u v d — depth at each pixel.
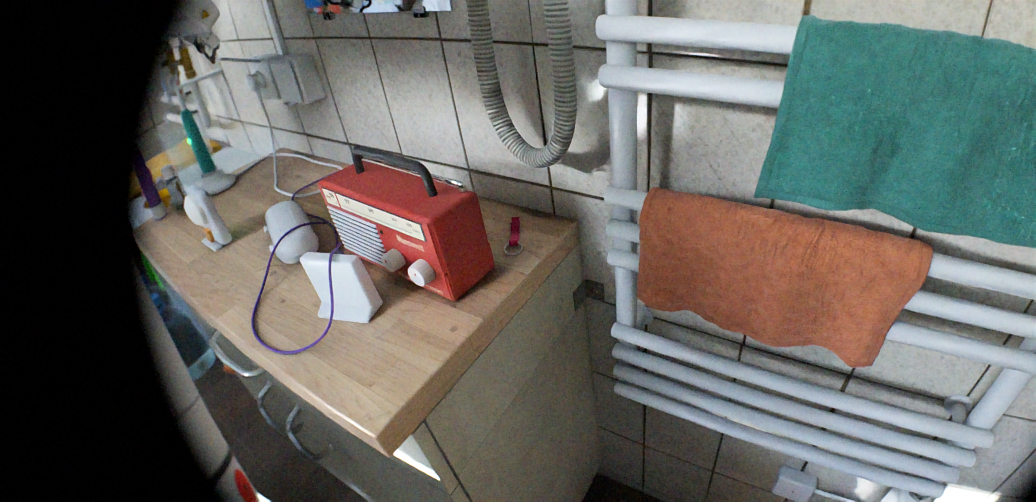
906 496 0.561
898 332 0.413
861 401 0.489
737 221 0.417
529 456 0.657
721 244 0.438
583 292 0.715
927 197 0.326
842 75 0.312
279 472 1.057
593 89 0.525
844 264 0.389
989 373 0.490
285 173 0.807
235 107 0.952
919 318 0.497
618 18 0.375
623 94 0.427
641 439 0.912
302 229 0.569
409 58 0.625
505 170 0.661
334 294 0.473
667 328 0.692
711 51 0.444
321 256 0.452
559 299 0.642
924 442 0.481
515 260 0.566
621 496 1.049
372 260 0.544
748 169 0.495
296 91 0.713
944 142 0.301
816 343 0.462
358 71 0.688
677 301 0.502
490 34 0.494
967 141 0.292
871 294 0.392
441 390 0.432
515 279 0.534
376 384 0.404
